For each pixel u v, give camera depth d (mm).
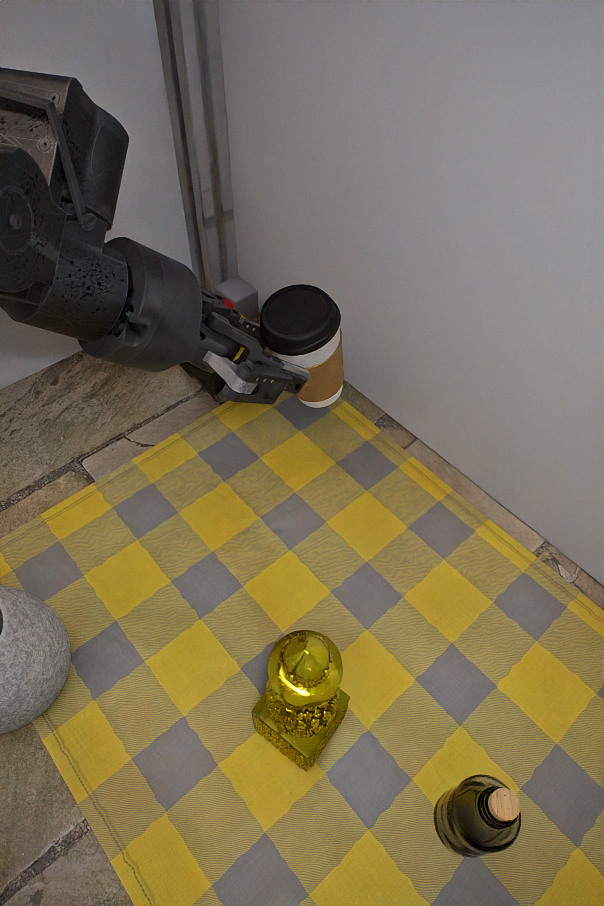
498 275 416
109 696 436
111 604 480
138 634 465
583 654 464
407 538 524
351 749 419
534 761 417
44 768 407
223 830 387
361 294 543
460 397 514
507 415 482
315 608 482
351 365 618
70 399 616
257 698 438
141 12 487
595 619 482
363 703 438
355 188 478
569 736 428
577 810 399
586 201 342
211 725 426
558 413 440
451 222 423
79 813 392
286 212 565
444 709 437
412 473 568
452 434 550
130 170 567
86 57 480
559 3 300
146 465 566
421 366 532
